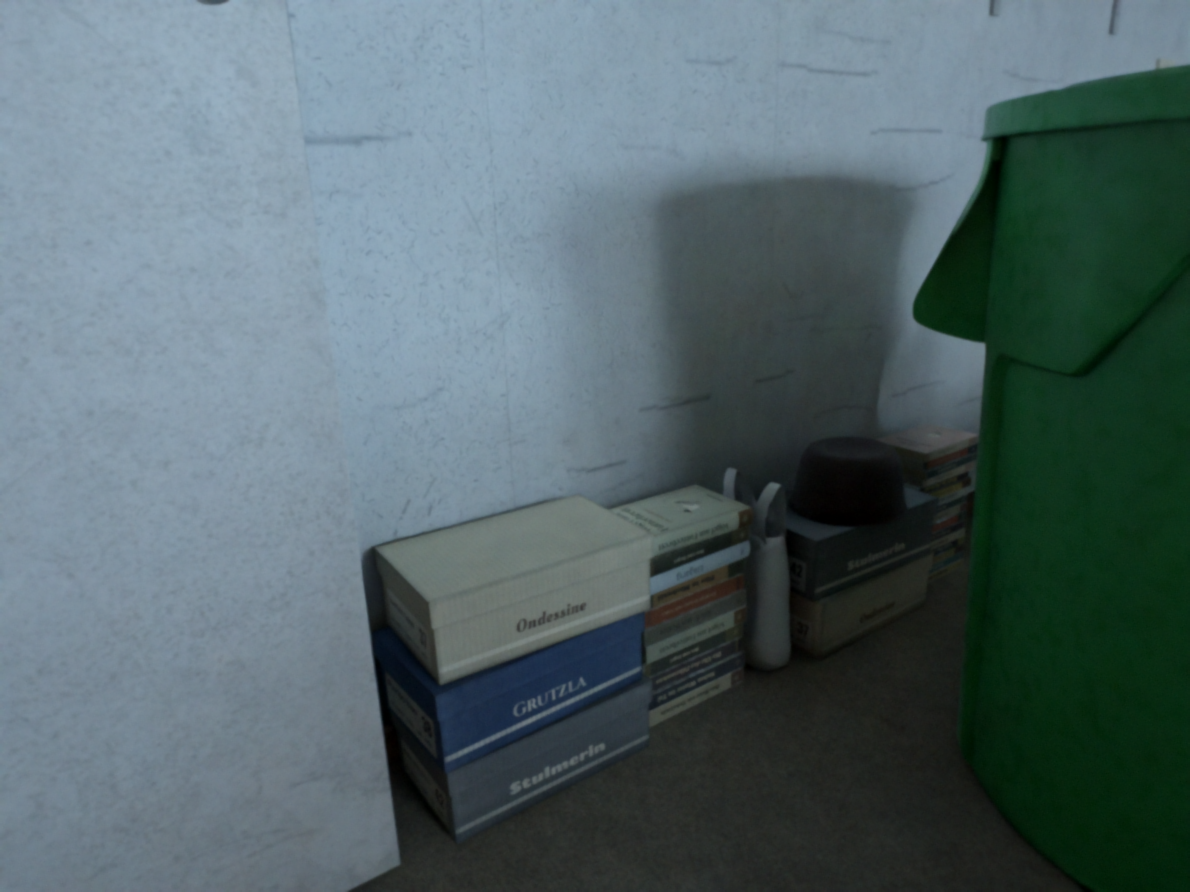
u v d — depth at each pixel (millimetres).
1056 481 863
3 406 654
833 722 1235
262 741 848
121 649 748
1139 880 871
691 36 1198
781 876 964
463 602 948
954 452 1596
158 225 688
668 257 1267
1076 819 915
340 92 936
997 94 1663
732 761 1159
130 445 713
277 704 848
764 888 948
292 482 804
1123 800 863
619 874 974
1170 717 805
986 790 1062
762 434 1487
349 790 922
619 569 1074
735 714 1262
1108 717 856
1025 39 1675
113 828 780
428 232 1035
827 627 1384
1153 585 788
